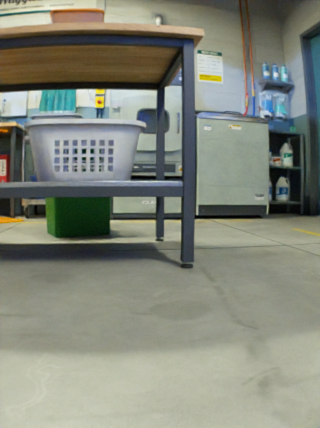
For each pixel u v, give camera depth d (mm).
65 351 552
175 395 429
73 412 378
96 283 991
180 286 973
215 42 3599
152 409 395
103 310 768
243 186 3012
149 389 445
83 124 1243
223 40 3613
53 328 648
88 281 1009
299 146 3634
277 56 3732
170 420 371
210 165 2948
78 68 1442
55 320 691
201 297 871
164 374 488
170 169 2884
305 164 3532
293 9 3353
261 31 3676
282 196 3608
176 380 470
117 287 956
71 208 1877
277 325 666
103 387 445
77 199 1889
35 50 1177
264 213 3080
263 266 1206
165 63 1407
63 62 1347
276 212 3892
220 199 2988
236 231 2187
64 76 1545
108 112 3491
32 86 1613
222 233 2093
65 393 421
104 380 465
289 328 645
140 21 3444
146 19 3451
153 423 364
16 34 1005
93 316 728
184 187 1167
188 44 1124
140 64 1421
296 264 1221
